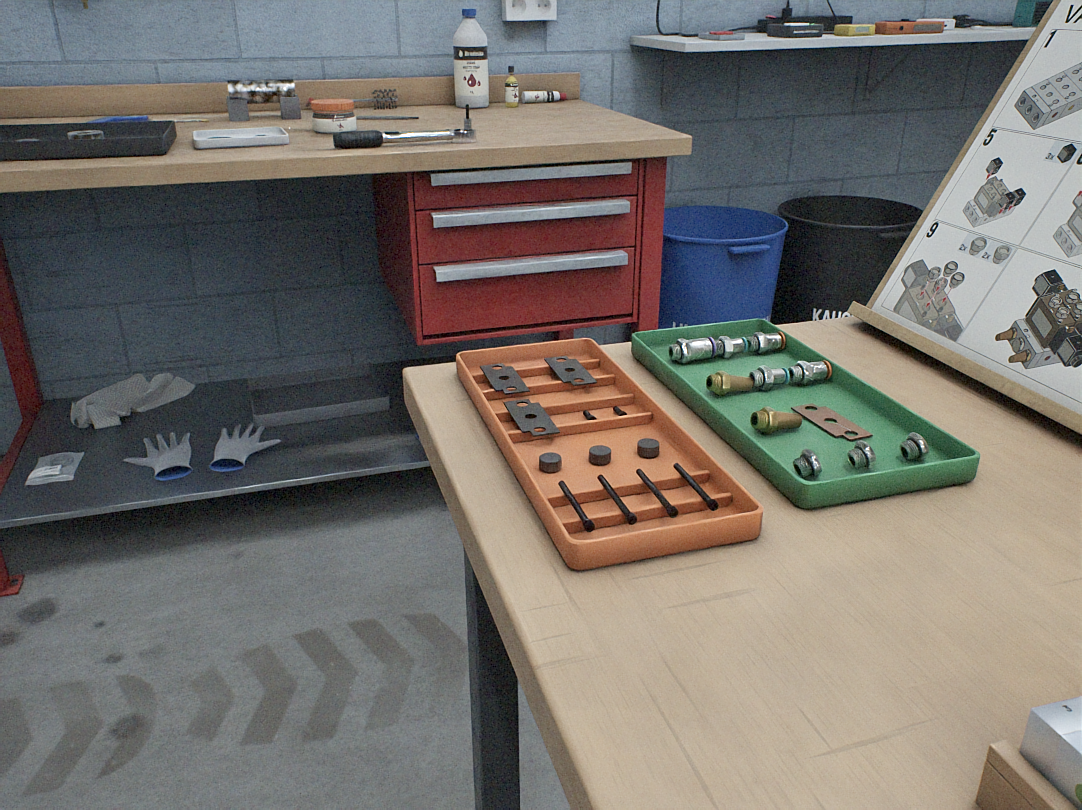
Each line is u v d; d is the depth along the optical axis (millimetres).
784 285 2765
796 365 728
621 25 2550
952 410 693
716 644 449
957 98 2951
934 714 406
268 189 2454
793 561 513
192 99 2299
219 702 1657
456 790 1472
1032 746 342
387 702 1652
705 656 441
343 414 2340
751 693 418
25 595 1953
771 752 386
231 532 2169
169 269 2463
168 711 1638
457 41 2331
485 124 2126
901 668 433
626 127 2069
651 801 363
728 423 635
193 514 2244
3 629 1852
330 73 2384
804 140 2854
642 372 764
